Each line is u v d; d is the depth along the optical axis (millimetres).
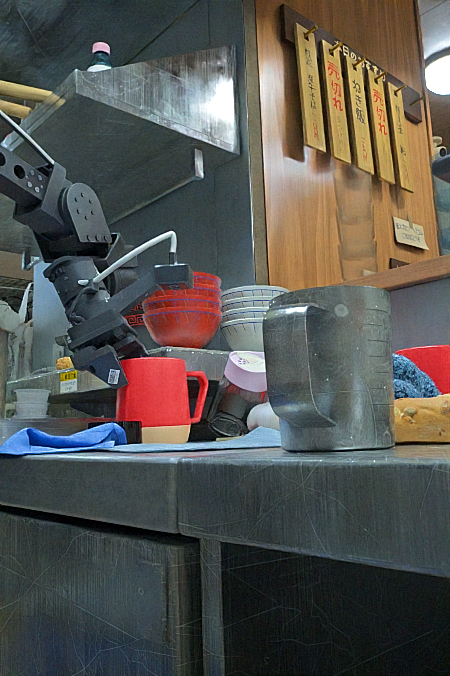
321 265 1308
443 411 334
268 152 1242
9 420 652
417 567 203
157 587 310
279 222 1234
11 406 1239
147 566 317
